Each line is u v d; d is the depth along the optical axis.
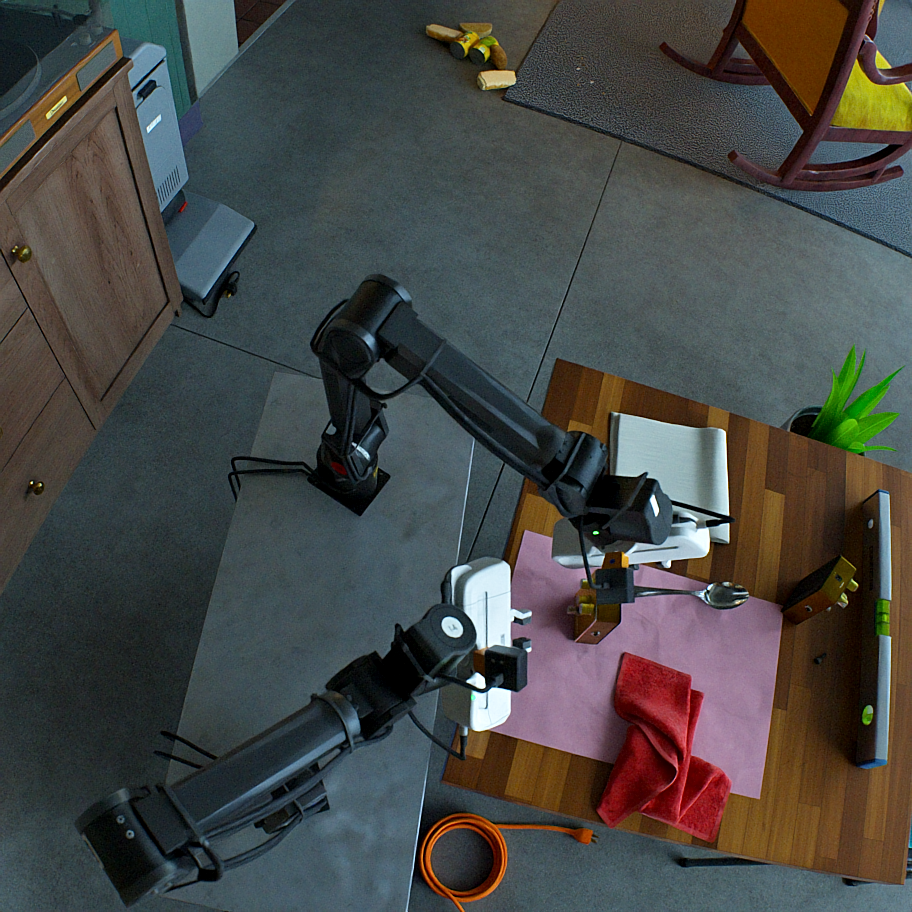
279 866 0.909
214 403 2.046
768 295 2.474
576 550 0.973
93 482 1.898
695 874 1.616
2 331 1.386
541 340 2.267
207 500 1.915
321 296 2.253
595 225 2.522
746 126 2.897
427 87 2.777
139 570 1.807
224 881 0.891
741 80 3.017
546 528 1.164
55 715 1.619
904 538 1.227
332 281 2.283
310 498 1.155
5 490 1.572
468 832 1.618
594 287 2.390
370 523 1.147
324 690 1.025
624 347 2.292
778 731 1.051
